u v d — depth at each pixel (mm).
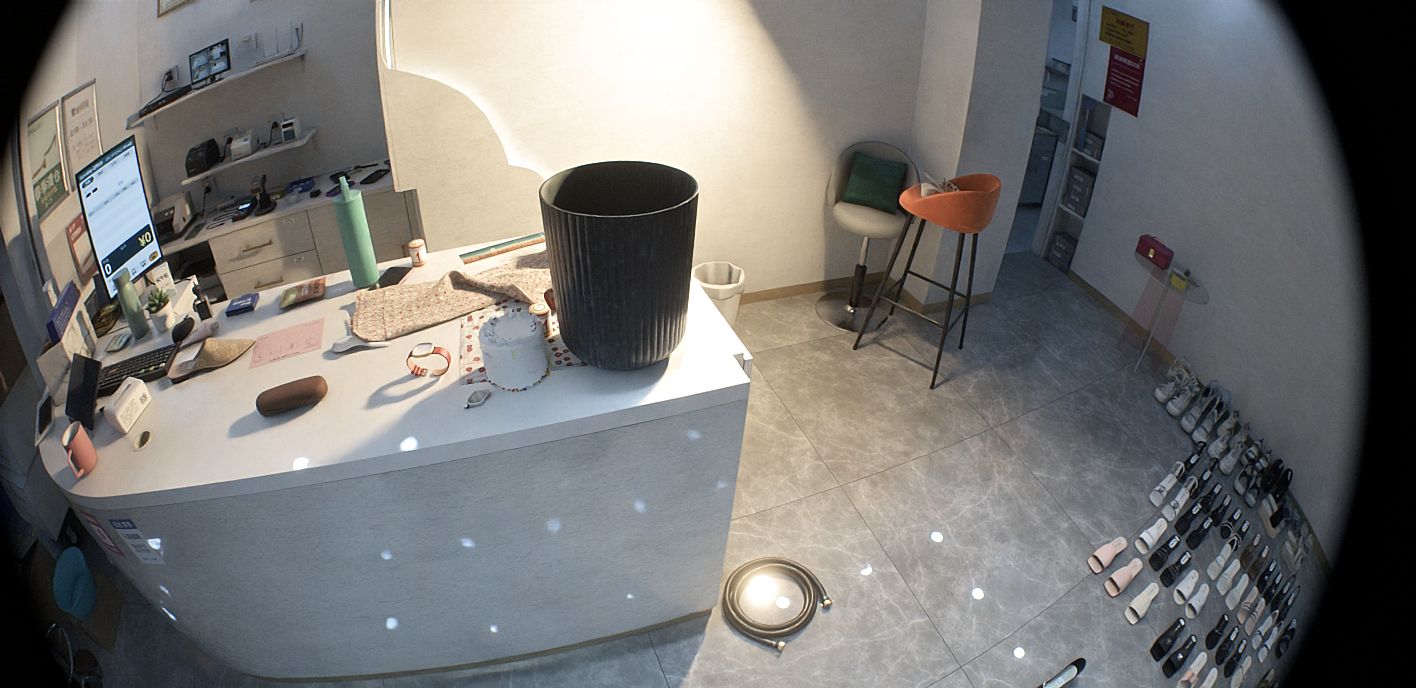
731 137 2329
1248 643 993
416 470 869
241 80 1901
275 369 985
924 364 2512
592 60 1954
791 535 1780
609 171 999
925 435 2143
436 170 1942
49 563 892
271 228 2024
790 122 2369
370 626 1084
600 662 1412
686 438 1031
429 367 1010
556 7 1786
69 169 1054
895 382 2407
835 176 2503
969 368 2492
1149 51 2097
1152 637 1243
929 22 2212
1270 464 1688
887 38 2245
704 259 2647
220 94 1881
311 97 2127
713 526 1233
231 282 2062
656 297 899
